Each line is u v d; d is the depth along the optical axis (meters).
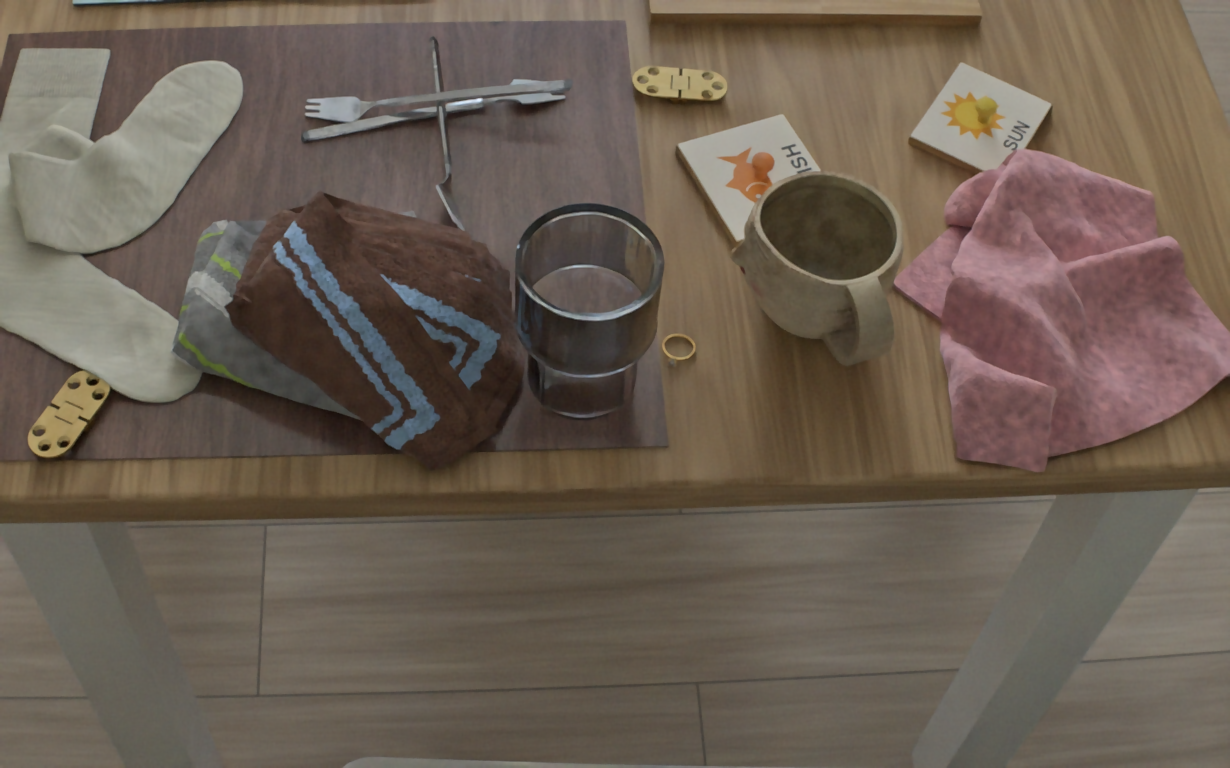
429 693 1.672
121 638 1.194
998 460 0.976
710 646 1.720
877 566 1.784
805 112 1.135
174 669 1.343
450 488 0.950
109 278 1.018
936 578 1.779
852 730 1.673
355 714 1.654
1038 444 0.962
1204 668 1.731
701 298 1.038
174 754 1.387
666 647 1.716
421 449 0.946
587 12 1.179
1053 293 1.014
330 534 1.770
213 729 1.634
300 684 1.668
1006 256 1.042
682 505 0.977
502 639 1.711
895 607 1.757
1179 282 1.061
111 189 1.049
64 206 1.039
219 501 0.941
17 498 0.929
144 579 1.235
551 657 1.703
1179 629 1.757
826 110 1.137
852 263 1.036
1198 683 1.720
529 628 1.720
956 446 0.985
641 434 0.977
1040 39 1.192
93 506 0.937
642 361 1.007
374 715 1.654
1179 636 1.752
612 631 1.724
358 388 0.944
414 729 1.648
